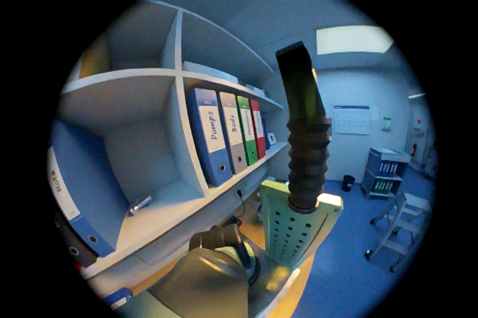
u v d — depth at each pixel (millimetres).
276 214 134
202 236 161
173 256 355
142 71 81
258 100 500
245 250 134
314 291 295
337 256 500
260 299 102
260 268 192
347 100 958
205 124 243
